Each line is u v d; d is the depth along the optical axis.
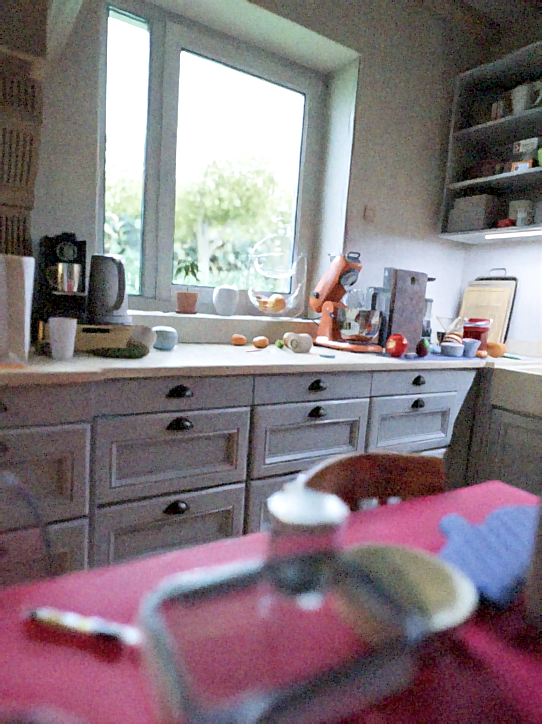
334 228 2.637
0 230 1.557
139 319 1.986
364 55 2.438
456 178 2.841
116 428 1.375
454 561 0.637
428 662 0.496
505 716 0.436
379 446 1.999
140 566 0.629
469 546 0.672
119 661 0.468
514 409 2.177
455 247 3.054
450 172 2.805
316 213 2.771
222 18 2.198
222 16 2.183
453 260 3.063
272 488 1.721
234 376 1.574
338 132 2.597
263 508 1.731
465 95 2.774
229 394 1.575
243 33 2.310
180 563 0.643
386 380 1.973
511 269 2.845
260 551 0.689
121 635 0.486
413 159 2.736
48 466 1.259
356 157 2.510
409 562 0.606
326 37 2.301
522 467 2.189
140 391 1.408
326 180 2.689
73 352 1.547
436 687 0.464
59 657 0.467
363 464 0.964
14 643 0.480
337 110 2.601
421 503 0.900
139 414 1.420
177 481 1.508
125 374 1.355
